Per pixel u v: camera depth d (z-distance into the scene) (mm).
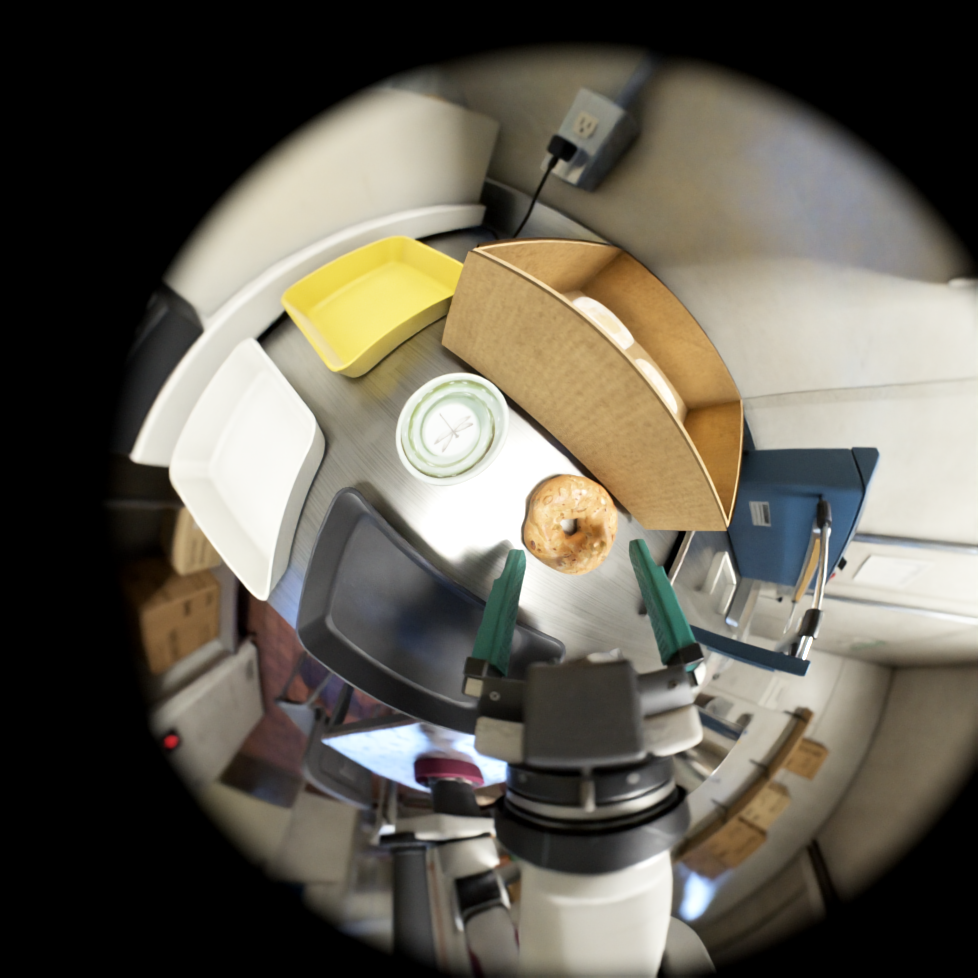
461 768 140
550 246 60
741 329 159
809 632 84
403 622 130
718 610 403
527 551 197
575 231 93
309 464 57
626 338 203
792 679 829
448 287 100
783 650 192
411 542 142
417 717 90
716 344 222
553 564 186
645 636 300
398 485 133
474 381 140
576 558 191
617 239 102
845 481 94
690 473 136
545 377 124
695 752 65
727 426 225
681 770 55
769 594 806
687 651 75
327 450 81
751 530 319
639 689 57
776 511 236
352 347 65
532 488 197
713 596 379
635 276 133
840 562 161
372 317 64
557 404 144
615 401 119
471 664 75
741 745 681
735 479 179
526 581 198
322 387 58
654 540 286
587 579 233
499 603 114
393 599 127
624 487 195
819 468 141
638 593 278
